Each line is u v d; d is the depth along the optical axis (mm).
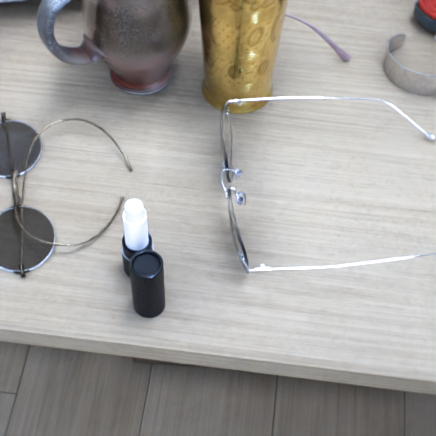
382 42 686
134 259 511
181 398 1303
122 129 629
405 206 594
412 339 536
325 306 548
